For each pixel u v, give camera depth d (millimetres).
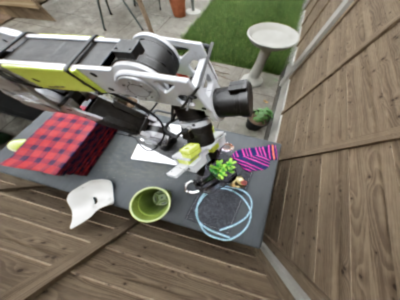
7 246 314
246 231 454
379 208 309
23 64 132
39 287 240
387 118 365
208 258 474
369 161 367
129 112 323
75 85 151
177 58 156
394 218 278
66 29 1746
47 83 154
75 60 136
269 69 1524
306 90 856
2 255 294
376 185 331
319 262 388
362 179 366
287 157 756
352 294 296
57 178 502
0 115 1209
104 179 506
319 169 519
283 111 1102
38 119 599
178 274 370
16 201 512
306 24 1538
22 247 322
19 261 291
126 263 360
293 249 489
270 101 1377
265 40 1033
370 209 324
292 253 487
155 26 1840
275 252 552
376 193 325
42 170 411
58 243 367
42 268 289
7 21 1789
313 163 564
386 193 306
